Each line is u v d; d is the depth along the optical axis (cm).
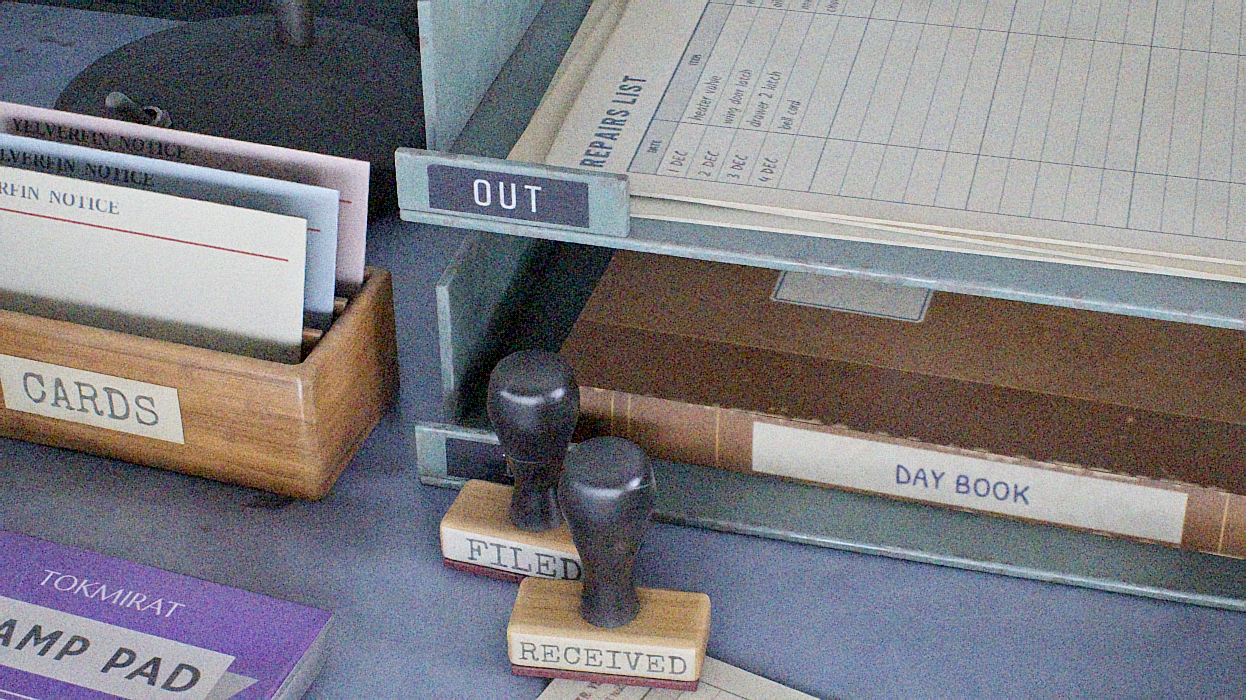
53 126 74.0
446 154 64.3
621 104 69.6
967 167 66.4
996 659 64.3
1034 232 63.5
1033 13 74.1
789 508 69.2
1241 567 66.8
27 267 71.7
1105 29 73.2
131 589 64.5
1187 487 66.3
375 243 82.2
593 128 68.4
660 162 66.8
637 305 74.1
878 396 70.0
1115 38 72.7
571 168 63.7
